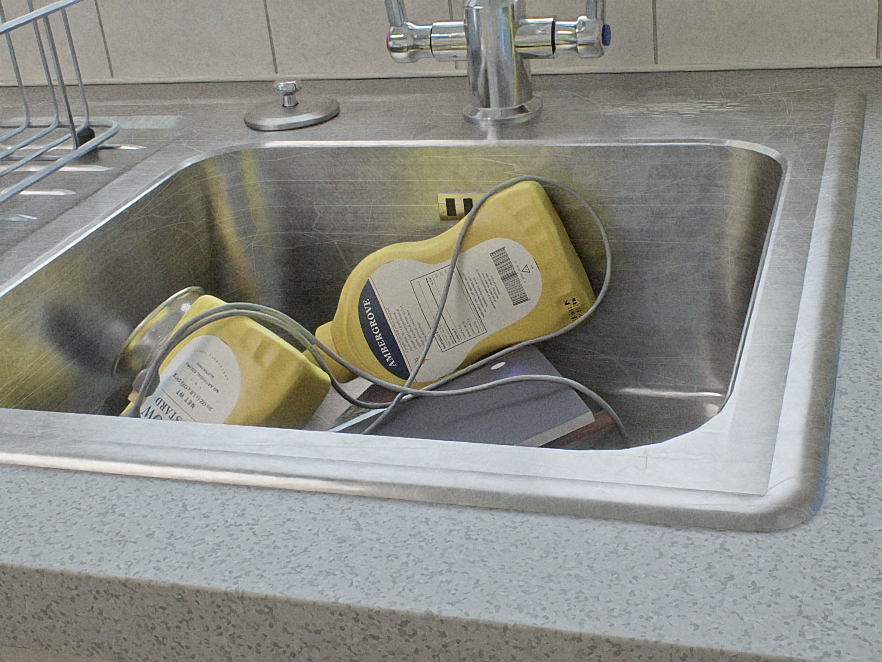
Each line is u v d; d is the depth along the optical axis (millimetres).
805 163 710
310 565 425
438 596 403
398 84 965
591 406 831
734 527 418
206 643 431
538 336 785
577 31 806
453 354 795
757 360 513
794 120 779
